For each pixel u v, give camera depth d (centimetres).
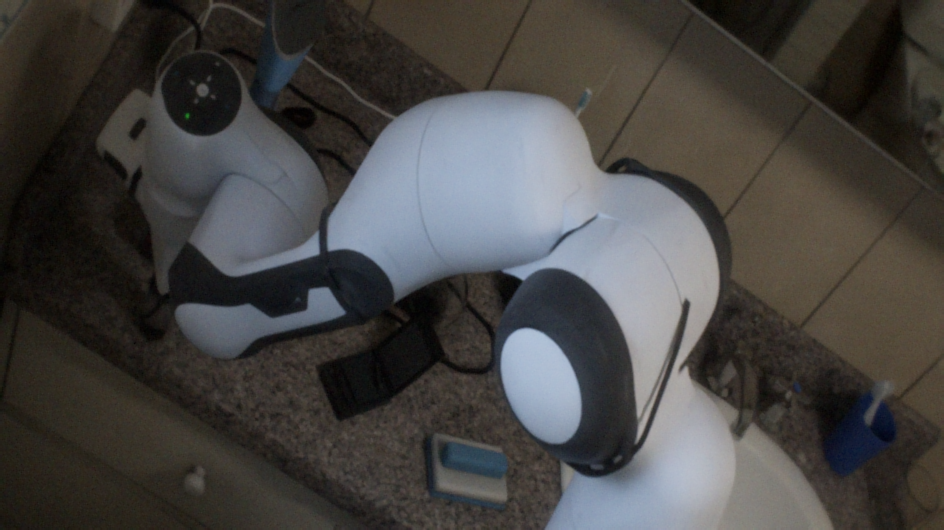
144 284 138.0
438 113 84.0
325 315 91.0
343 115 167.0
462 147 80.6
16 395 148.1
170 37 159.4
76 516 161.3
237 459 143.8
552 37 161.9
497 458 144.7
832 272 172.9
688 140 165.9
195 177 100.3
